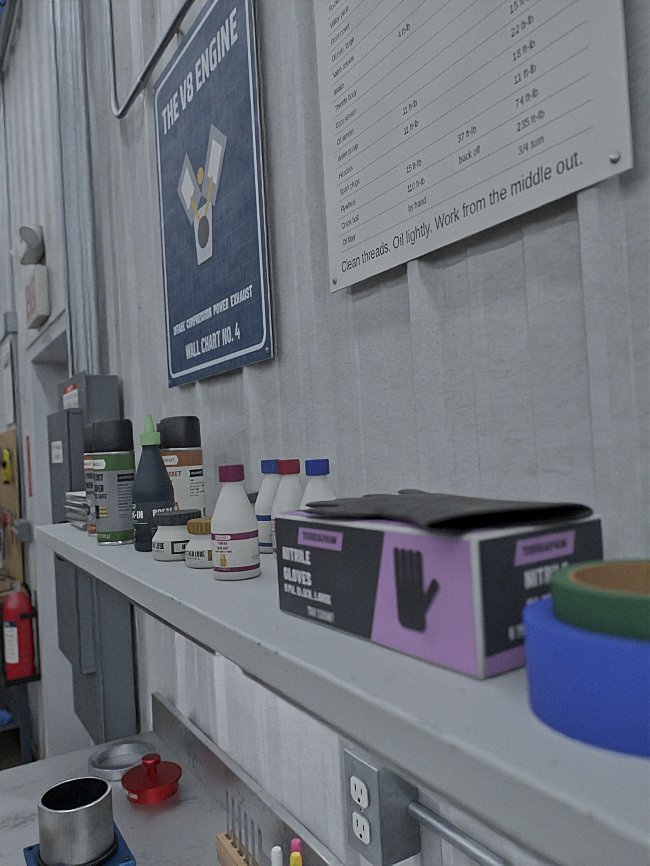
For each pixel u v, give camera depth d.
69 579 1.866
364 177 0.821
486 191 0.651
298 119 0.959
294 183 1.014
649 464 0.543
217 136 1.196
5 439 3.957
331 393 0.945
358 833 0.787
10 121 3.522
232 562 0.735
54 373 3.308
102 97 1.940
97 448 1.085
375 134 0.799
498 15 0.629
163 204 1.460
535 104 0.596
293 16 0.959
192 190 1.310
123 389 1.874
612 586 0.383
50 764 1.480
